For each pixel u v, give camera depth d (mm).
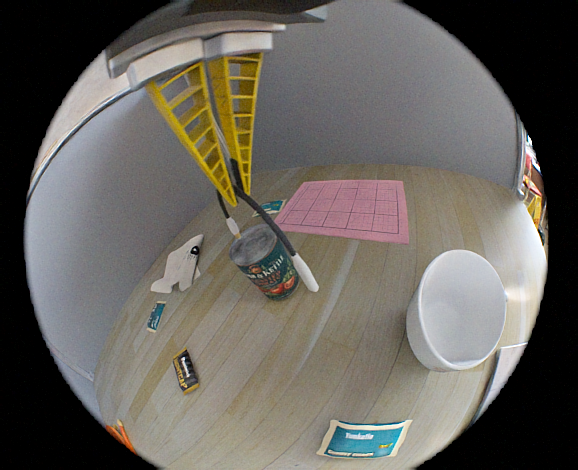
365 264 232
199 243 444
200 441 74
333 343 169
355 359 144
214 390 154
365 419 82
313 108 410
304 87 361
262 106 478
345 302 203
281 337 198
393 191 319
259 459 57
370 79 251
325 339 177
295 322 208
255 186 645
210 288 315
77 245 233
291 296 241
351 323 179
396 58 153
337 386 127
